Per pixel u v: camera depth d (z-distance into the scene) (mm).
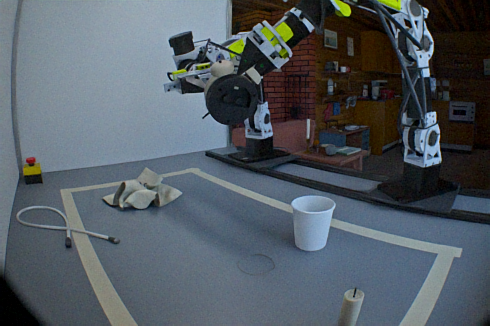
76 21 840
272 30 465
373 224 540
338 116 4367
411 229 491
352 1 566
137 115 1056
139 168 957
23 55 698
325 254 444
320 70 3967
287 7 3942
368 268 384
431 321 224
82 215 527
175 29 1149
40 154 765
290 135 2288
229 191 775
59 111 822
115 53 971
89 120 912
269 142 1055
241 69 499
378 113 4356
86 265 346
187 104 1218
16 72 683
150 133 1100
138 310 273
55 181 709
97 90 930
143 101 1072
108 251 407
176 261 414
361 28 4850
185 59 746
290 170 980
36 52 737
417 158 642
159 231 516
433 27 4372
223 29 1327
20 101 703
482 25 3589
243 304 316
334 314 285
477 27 3767
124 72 1005
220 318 283
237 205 677
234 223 577
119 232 485
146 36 1058
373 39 4621
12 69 657
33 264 291
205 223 571
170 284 347
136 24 1021
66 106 842
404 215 561
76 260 351
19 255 296
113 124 984
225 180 871
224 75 520
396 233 486
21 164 691
